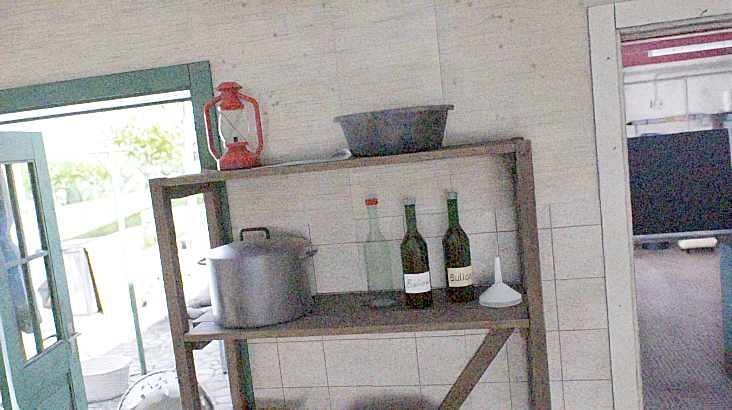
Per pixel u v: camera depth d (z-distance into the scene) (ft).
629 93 27.460
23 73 6.650
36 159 9.769
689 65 26.793
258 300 5.328
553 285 5.878
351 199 6.143
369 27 5.882
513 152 4.805
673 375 13.871
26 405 8.847
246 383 6.586
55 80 6.588
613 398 5.875
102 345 20.926
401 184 6.021
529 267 4.748
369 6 5.856
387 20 5.841
